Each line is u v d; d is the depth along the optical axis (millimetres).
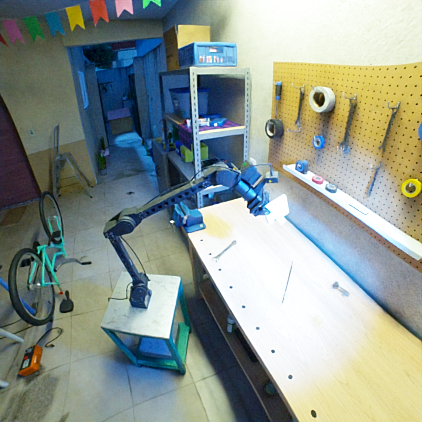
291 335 764
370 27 610
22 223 2898
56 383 1232
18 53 2384
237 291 974
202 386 1256
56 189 3400
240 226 1366
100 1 1223
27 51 2408
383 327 724
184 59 1387
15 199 3361
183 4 1953
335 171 944
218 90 1839
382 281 802
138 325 984
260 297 938
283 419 917
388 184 695
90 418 1091
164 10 2372
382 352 650
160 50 3244
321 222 1138
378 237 780
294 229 1318
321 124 943
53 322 1616
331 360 651
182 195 777
